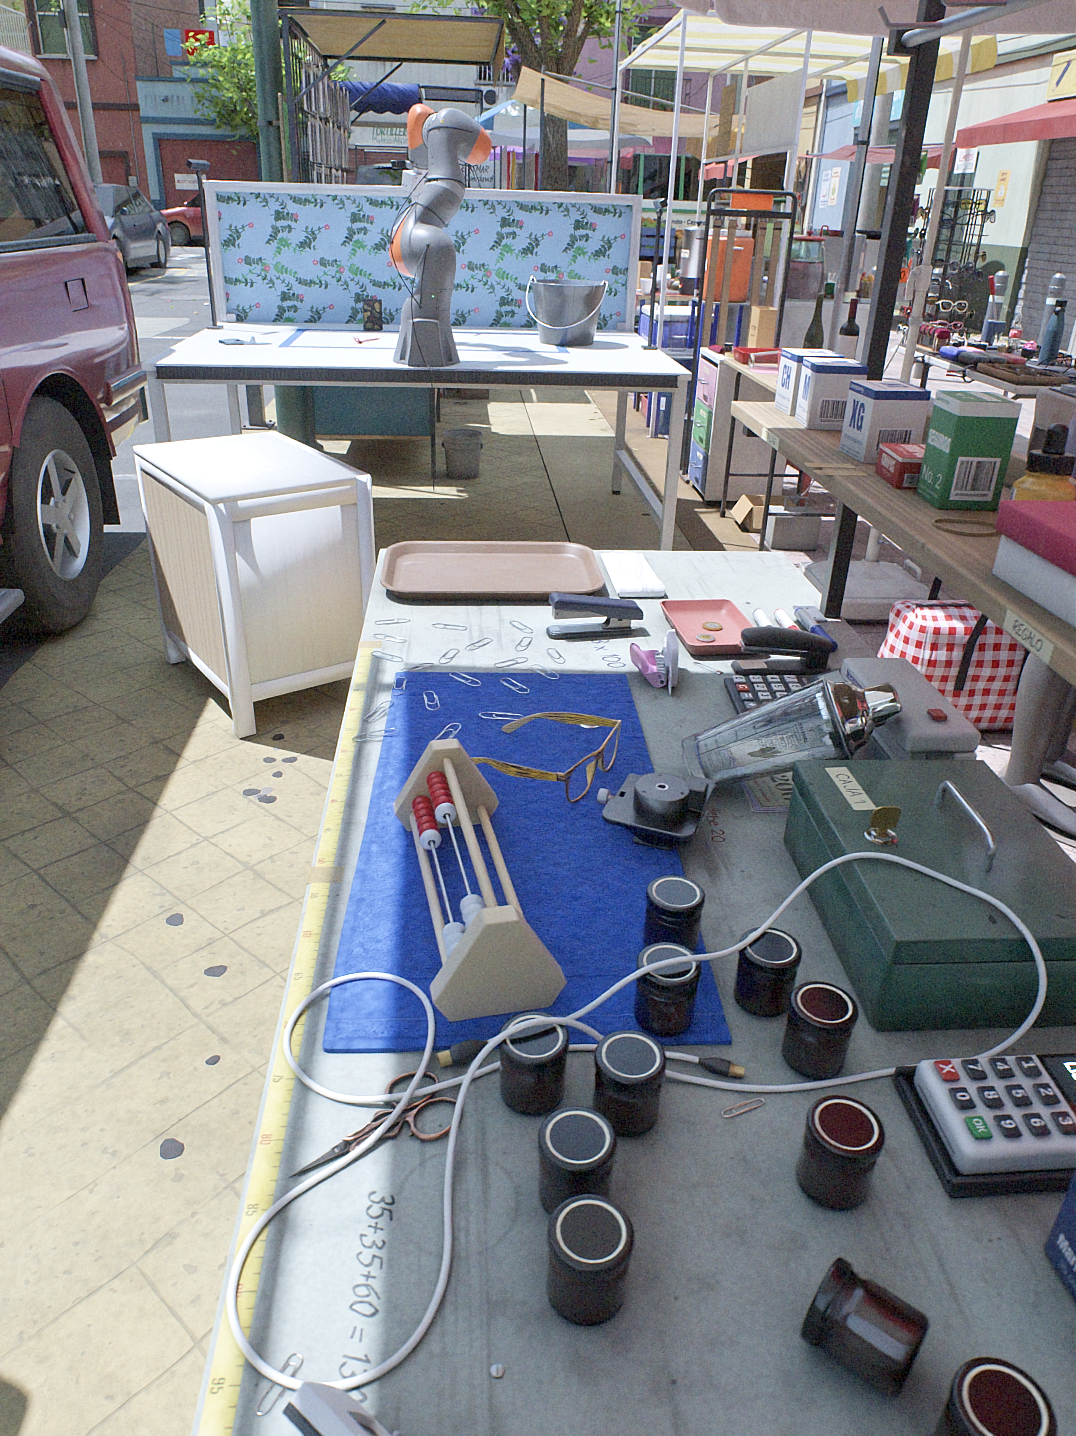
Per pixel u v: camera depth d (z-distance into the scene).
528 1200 0.594
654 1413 0.489
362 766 1.041
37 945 1.891
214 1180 1.453
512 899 0.809
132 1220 1.390
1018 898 0.730
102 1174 1.454
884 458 0.978
